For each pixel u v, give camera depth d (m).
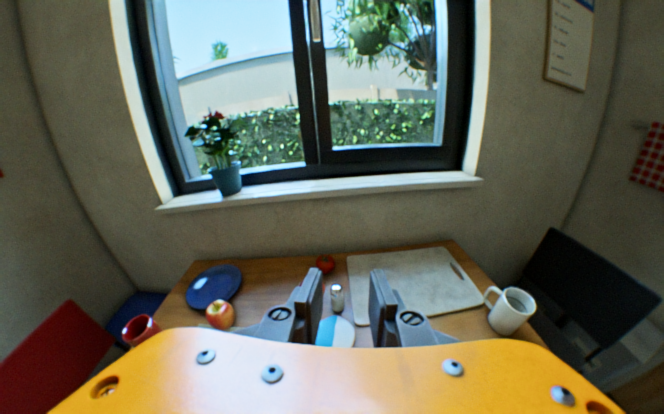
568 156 0.536
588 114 0.440
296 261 0.643
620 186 0.411
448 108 0.542
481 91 0.463
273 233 0.656
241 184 0.671
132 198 0.559
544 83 0.409
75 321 0.348
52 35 0.228
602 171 0.488
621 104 0.342
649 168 0.266
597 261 0.344
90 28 0.265
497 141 0.518
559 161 0.549
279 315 0.066
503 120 0.483
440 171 0.647
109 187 0.528
